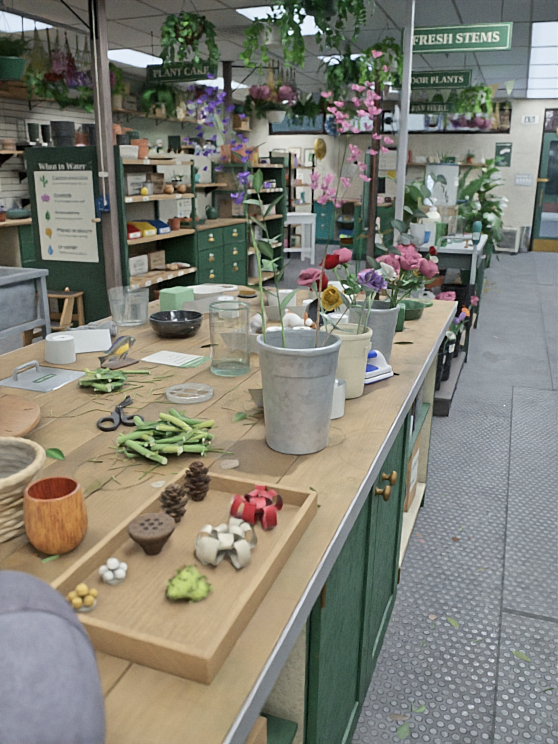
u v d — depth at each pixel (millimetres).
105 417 1264
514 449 3286
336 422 1268
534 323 6104
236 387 1470
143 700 593
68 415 1295
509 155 11491
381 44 5534
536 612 2052
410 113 9530
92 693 450
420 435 2493
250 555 775
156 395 1415
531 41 6360
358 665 1460
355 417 1295
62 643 454
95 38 4384
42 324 3404
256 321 1944
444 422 3655
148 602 719
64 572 728
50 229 5101
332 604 1104
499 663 1834
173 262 6202
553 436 3451
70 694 429
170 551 817
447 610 2073
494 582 2216
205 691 605
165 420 1149
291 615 716
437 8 5225
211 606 713
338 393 1279
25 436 1190
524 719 1638
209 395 1417
